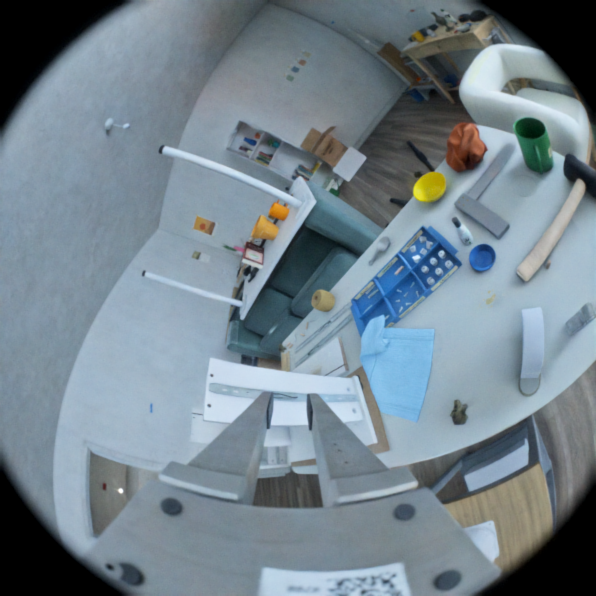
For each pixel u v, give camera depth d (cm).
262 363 187.7
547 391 12.8
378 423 39.2
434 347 35.0
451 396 28.2
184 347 198.4
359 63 139.9
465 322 30.5
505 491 12.5
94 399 103.9
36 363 50.2
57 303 77.4
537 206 18.1
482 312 27.8
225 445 7.3
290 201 84.4
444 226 39.0
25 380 34.8
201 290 117.5
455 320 32.5
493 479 29.9
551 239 14.9
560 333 13.3
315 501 120.0
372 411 42.0
